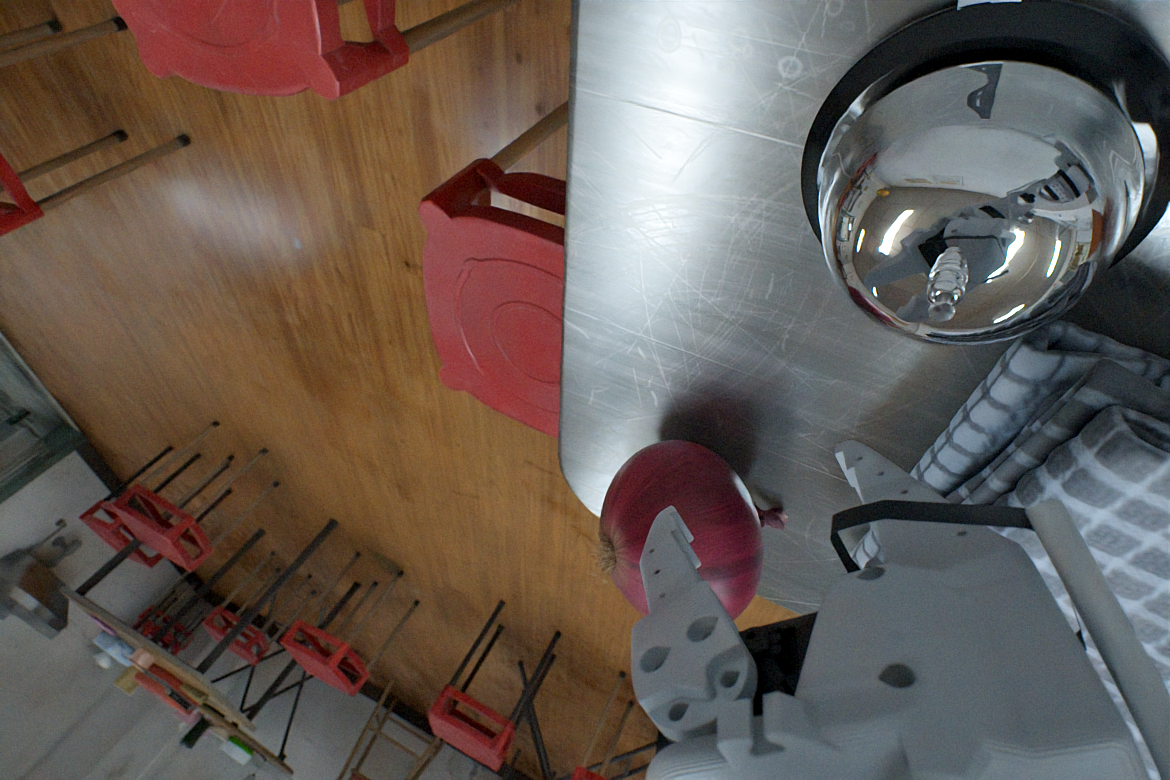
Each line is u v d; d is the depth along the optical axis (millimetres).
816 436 254
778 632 111
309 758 4462
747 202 204
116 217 1945
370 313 1675
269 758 3560
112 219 1964
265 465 2768
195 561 2533
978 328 149
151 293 2176
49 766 4337
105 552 4241
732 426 271
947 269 139
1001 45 140
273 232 1634
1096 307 178
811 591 322
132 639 2433
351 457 2316
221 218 1698
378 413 2010
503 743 2219
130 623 4643
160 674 2648
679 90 190
